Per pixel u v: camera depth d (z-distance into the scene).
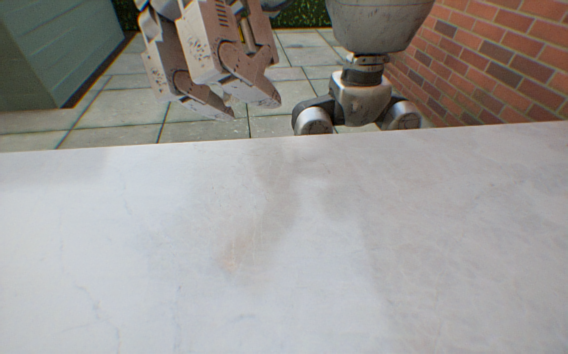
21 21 1.693
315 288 0.218
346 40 0.503
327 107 0.621
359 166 0.332
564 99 1.113
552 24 1.128
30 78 1.778
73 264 0.228
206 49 0.139
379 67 0.559
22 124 1.792
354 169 0.328
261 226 0.262
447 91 1.743
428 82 1.912
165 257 0.235
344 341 0.190
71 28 2.205
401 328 0.197
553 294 0.218
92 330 0.191
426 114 1.967
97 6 2.663
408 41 0.512
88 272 0.223
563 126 0.414
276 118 1.920
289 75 2.494
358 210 0.280
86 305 0.204
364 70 0.557
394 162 0.339
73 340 0.187
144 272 0.224
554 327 0.200
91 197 0.285
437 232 0.261
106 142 1.664
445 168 0.333
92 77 2.366
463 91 1.617
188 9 0.148
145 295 0.210
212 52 0.139
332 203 0.286
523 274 0.231
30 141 1.654
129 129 1.776
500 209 0.285
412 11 0.468
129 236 0.250
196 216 0.269
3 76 1.740
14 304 0.203
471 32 1.520
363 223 0.267
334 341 0.190
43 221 0.260
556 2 1.106
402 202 0.289
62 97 2.004
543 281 0.226
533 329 0.198
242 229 0.259
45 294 0.209
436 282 0.224
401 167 0.332
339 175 0.319
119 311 0.201
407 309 0.207
